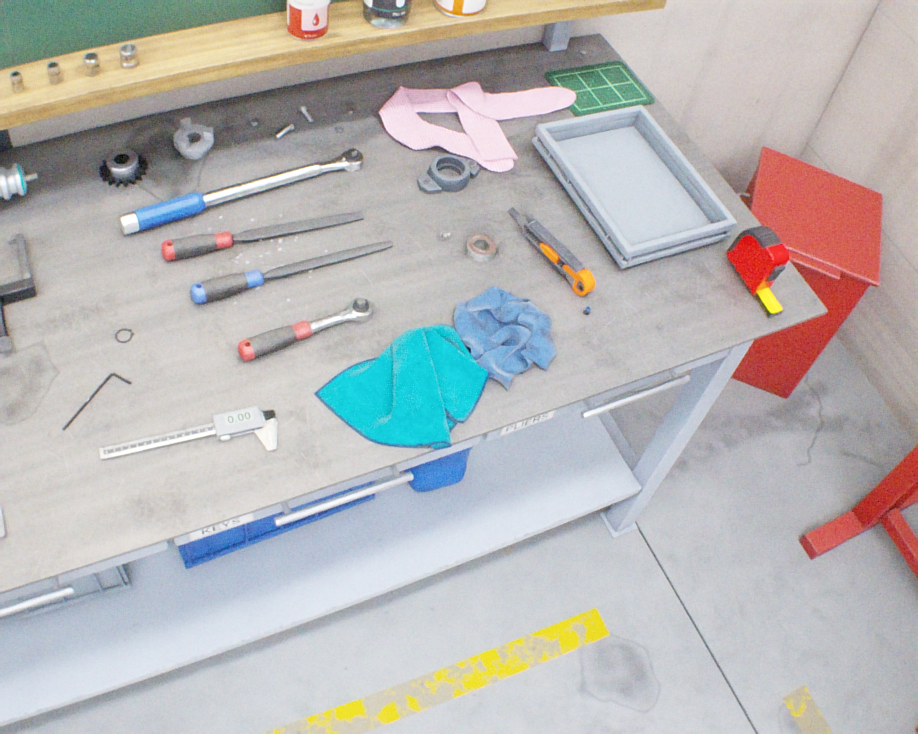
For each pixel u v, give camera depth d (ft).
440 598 6.561
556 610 6.628
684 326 4.538
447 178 4.789
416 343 4.095
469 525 6.118
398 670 6.209
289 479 3.755
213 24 4.422
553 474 6.435
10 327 3.973
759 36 6.683
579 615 6.627
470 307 4.385
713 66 6.748
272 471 3.765
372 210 4.689
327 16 4.382
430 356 4.102
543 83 5.511
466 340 4.196
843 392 8.211
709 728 6.242
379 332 4.251
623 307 4.551
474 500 6.232
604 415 6.885
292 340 4.103
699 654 6.566
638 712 6.253
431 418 3.974
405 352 4.094
